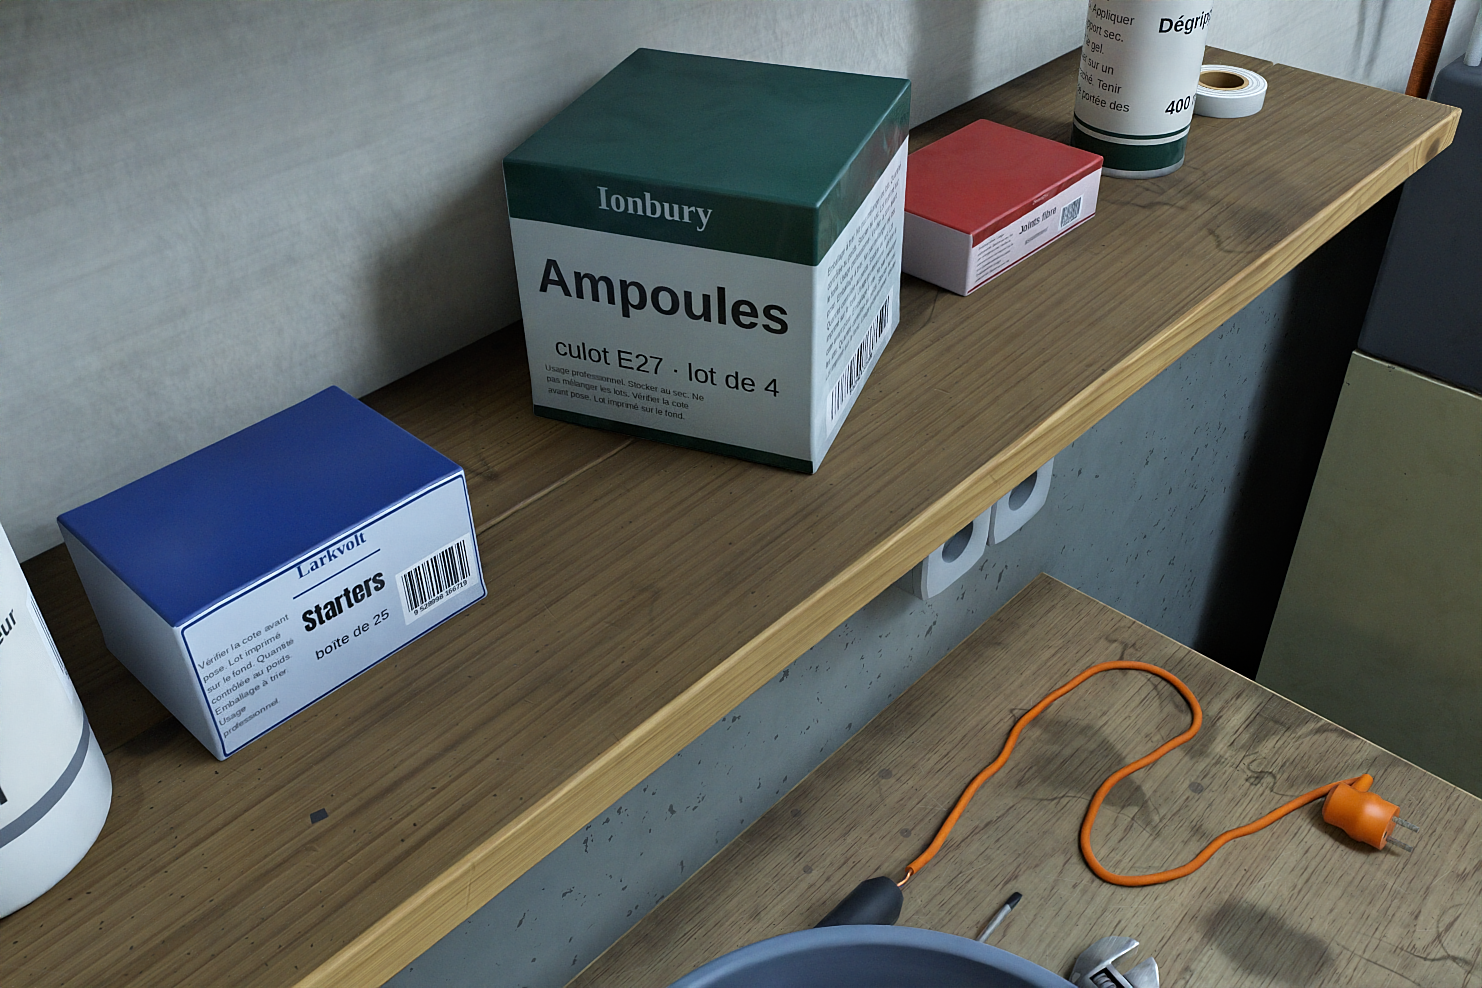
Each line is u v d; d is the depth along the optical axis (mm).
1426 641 1507
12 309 481
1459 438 1373
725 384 546
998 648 1216
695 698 465
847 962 668
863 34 767
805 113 552
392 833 417
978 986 661
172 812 425
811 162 514
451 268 618
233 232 531
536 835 428
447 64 572
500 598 502
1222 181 772
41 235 477
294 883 403
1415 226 1307
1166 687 1174
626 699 460
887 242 595
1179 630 1723
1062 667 1195
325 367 590
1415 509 1443
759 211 495
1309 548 1557
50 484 518
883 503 543
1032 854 1038
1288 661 1652
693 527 533
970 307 665
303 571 433
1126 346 634
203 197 516
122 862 410
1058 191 697
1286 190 762
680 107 559
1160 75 739
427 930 406
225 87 505
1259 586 1928
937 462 564
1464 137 1239
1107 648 1213
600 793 445
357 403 498
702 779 981
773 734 1032
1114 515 1380
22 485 510
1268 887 1011
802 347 522
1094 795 1082
